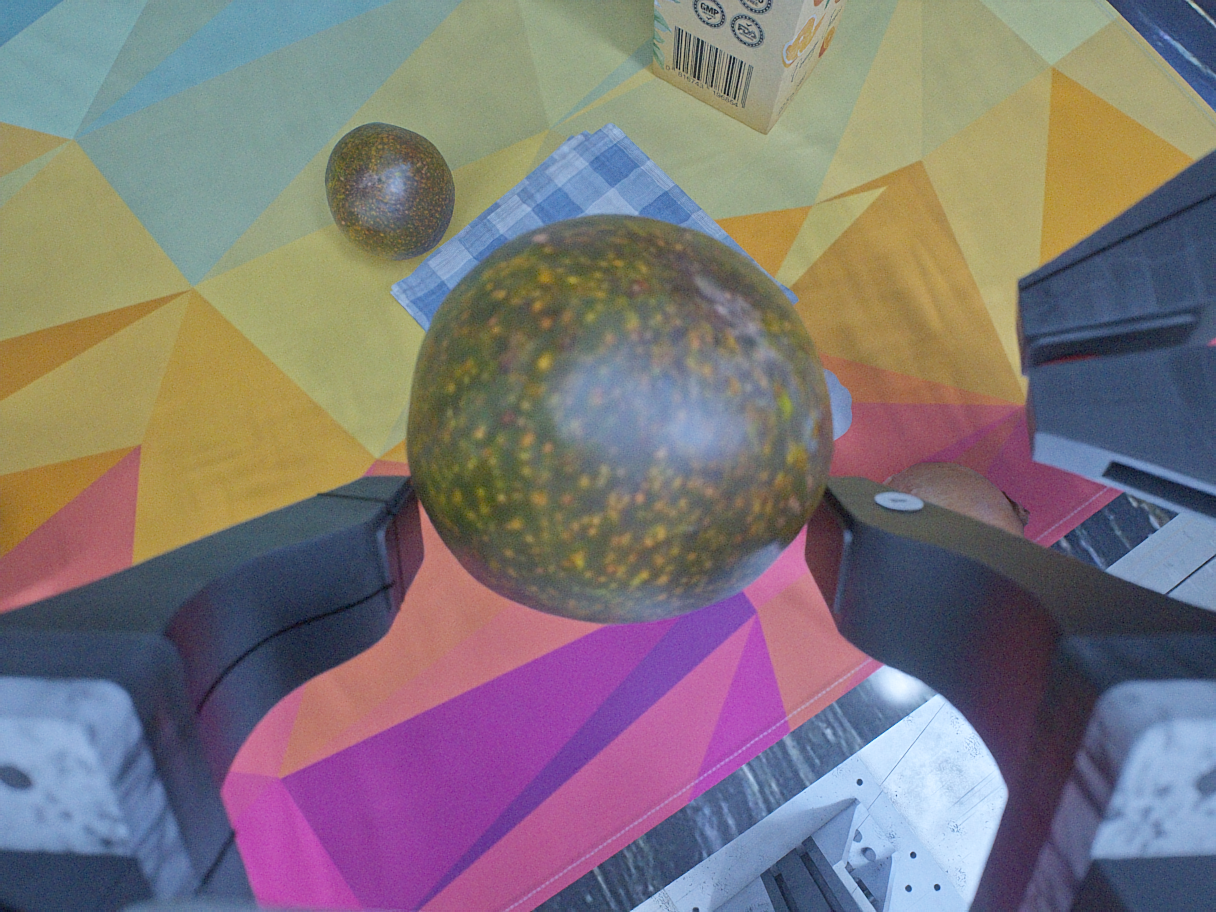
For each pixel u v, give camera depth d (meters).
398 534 0.108
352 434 0.390
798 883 0.543
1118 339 0.083
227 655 0.082
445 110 0.431
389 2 0.450
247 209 0.422
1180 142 0.408
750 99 0.398
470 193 0.418
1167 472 0.074
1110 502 0.367
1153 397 0.076
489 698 0.358
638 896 0.337
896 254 0.400
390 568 0.104
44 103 0.446
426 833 0.346
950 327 0.390
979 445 0.375
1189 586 1.089
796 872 0.560
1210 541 1.102
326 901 0.341
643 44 0.436
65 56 0.453
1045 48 0.425
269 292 0.410
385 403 0.393
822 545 0.111
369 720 0.358
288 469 0.387
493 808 0.347
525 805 0.347
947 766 0.618
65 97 0.446
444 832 0.346
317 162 0.427
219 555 0.086
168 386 0.401
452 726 0.356
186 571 0.081
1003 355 0.385
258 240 0.418
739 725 0.351
